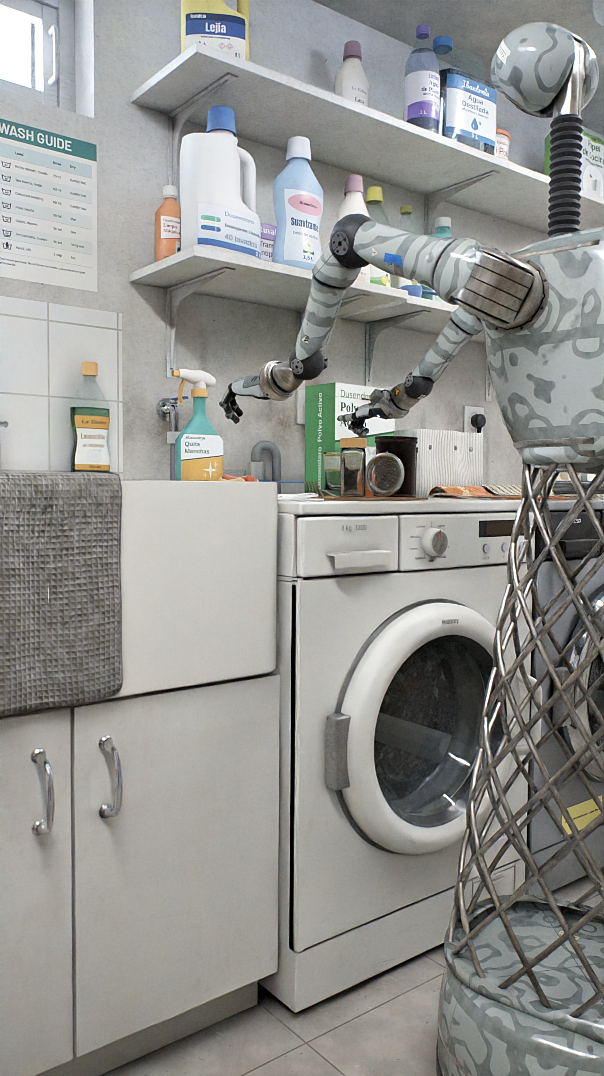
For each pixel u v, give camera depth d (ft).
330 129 6.183
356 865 4.716
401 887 4.949
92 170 5.645
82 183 5.607
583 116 8.734
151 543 3.863
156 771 3.980
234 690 4.231
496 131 7.256
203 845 4.164
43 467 5.541
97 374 5.579
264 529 4.251
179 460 5.433
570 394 3.499
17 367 5.403
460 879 4.008
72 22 5.813
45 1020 3.701
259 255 5.647
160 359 6.031
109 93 5.695
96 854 3.811
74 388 5.644
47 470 5.558
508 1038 3.589
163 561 3.906
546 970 3.974
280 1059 4.217
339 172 6.955
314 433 6.174
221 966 4.267
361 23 7.020
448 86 6.642
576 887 6.068
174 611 3.955
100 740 3.787
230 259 5.309
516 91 3.861
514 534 3.818
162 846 4.020
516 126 8.301
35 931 3.652
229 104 5.792
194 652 4.034
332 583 4.503
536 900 4.536
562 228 3.845
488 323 3.712
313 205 5.887
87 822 3.776
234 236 5.454
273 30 6.484
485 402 8.224
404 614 4.797
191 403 6.206
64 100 5.806
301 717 4.418
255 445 6.455
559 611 3.593
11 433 5.400
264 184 6.505
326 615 4.489
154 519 3.866
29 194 5.395
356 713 4.494
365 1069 4.150
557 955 4.103
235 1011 4.575
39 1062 3.694
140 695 3.936
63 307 5.569
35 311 5.456
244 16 5.437
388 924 4.907
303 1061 4.204
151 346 5.982
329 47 6.826
